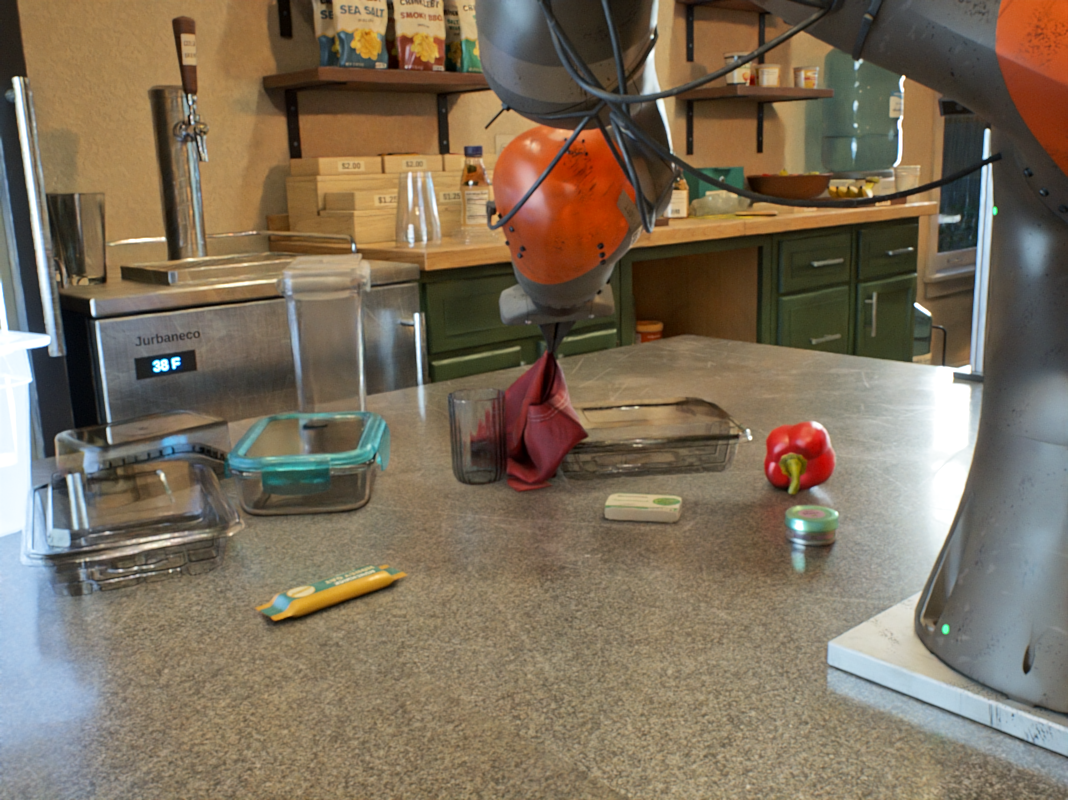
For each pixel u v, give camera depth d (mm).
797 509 992
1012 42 557
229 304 1708
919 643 724
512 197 888
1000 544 665
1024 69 559
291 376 1800
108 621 847
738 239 2708
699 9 3312
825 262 2895
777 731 652
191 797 603
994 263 716
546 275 957
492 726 669
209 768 632
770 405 1512
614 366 1839
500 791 599
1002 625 655
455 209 2382
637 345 2043
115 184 2173
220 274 1748
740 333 2921
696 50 3331
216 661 771
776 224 2712
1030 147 598
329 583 868
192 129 1850
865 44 615
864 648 719
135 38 2158
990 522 676
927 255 4517
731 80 3229
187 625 834
